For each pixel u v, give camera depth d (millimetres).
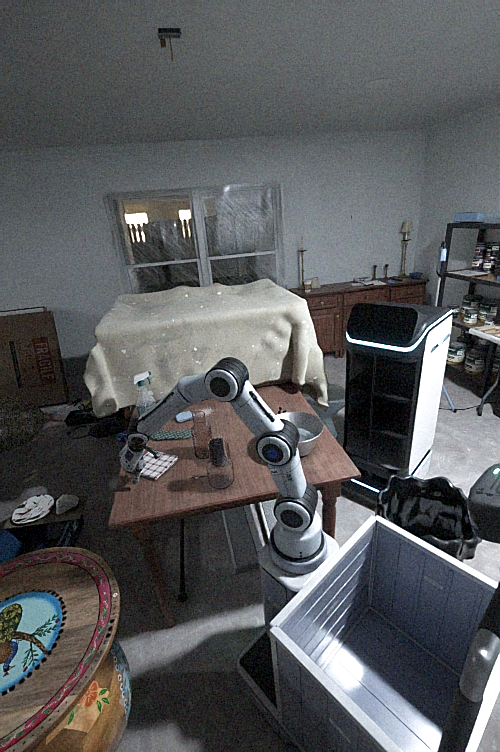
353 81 2290
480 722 775
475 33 1762
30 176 3493
